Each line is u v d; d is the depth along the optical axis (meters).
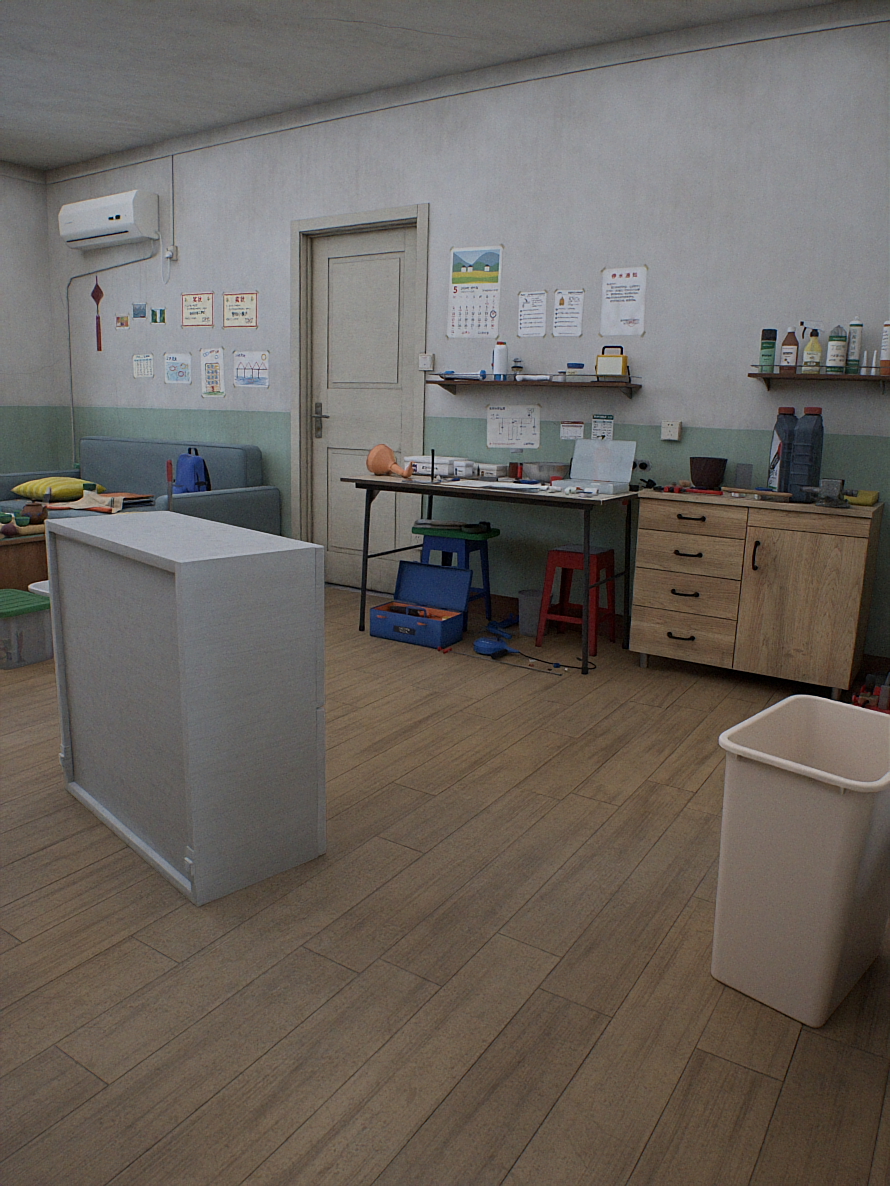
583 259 3.850
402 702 3.115
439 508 4.502
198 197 5.088
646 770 2.575
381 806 2.299
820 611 3.130
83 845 2.036
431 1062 1.386
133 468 5.500
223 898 1.841
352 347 4.739
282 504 5.112
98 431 5.974
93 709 2.137
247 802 1.854
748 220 3.437
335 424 4.891
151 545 1.830
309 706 1.932
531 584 4.276
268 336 4.958
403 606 4.092
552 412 4.061
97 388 5.905
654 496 3.396
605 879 1.963
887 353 3.170
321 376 4.890
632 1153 1.211
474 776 2.504
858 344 3.226
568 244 3.876
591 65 3.662
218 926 1.740
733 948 1.565
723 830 1.547
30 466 6.107
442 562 4.384
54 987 1.527
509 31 3.537
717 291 3.554
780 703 1.712
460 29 3.532
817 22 3.164
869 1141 1.227
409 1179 1.161
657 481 3.836
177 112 4.644
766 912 1.503
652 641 3.513
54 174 5.811
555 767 2.582
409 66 3.954
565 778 2.506
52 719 2.834
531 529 4.226
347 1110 1.280
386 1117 1.269
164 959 1.625
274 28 3.551
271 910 1.804
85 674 2.145
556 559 3.799
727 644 3.343
